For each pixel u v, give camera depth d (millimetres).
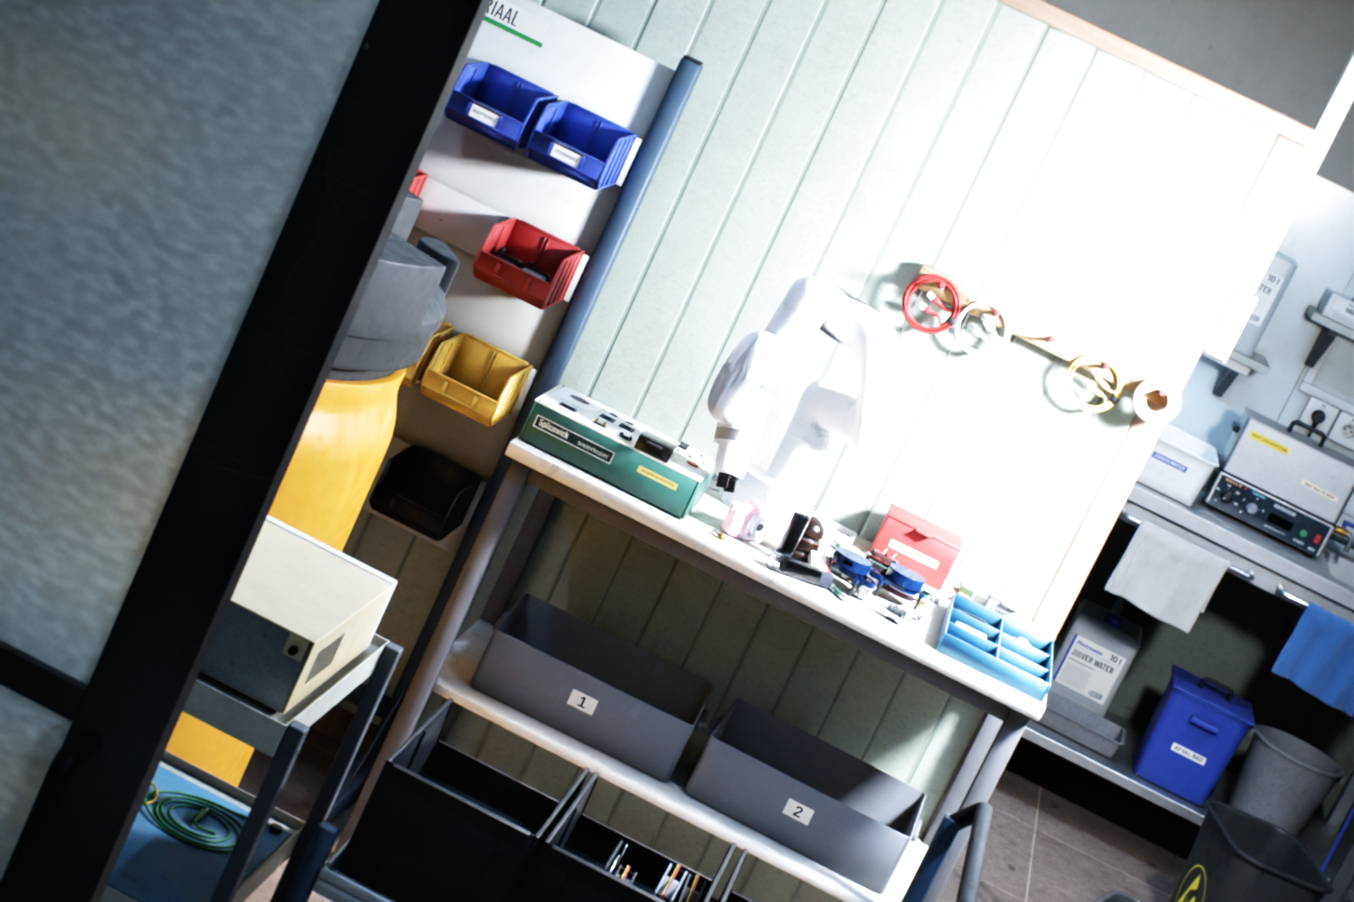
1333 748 7512
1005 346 5011
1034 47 4957
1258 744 7035
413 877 3295
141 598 1885
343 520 4128
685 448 4789
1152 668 7564
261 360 1843
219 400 1853
